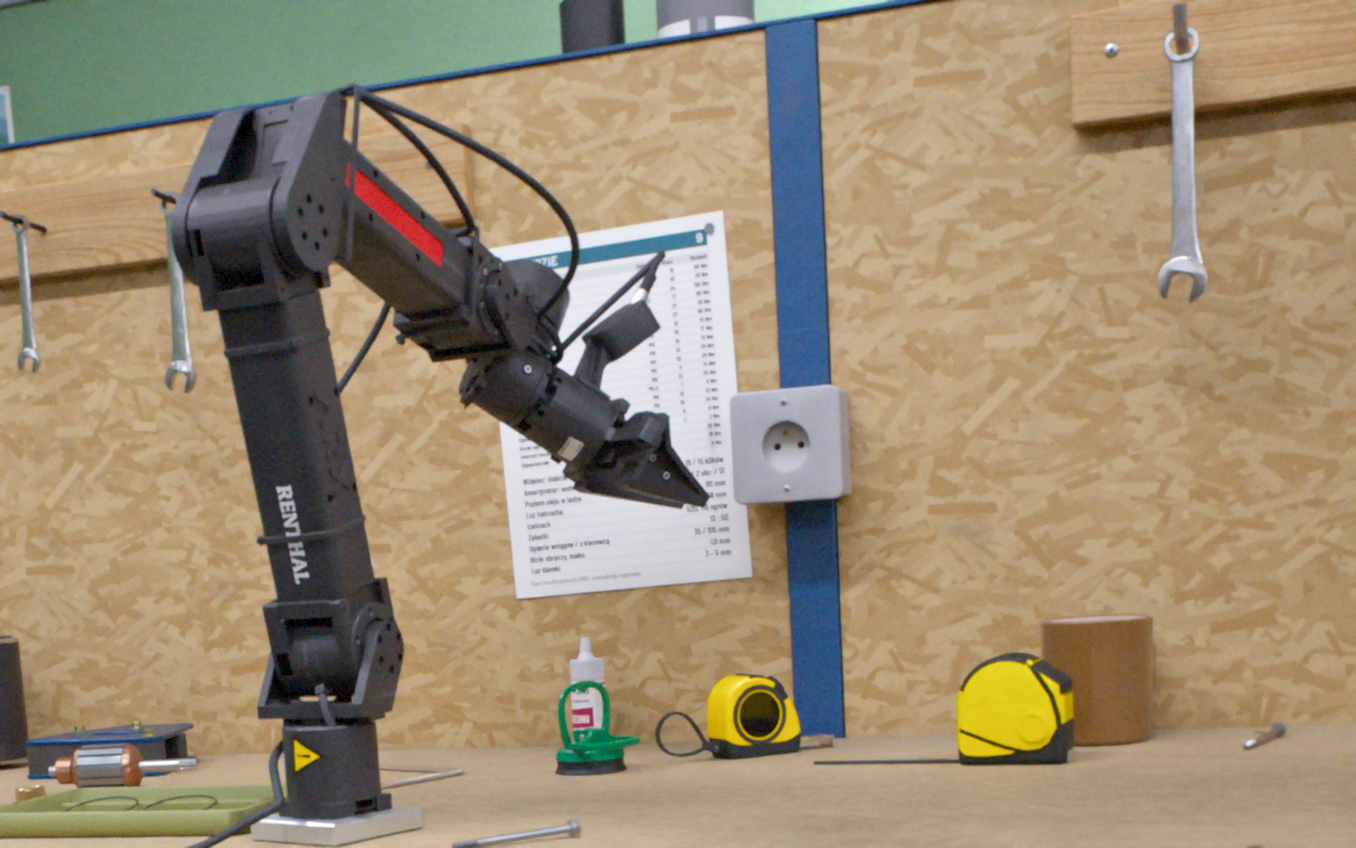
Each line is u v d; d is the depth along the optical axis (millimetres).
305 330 1219
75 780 1623
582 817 1307
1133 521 1561
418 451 1766
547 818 1314
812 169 1600
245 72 4596
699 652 1704
